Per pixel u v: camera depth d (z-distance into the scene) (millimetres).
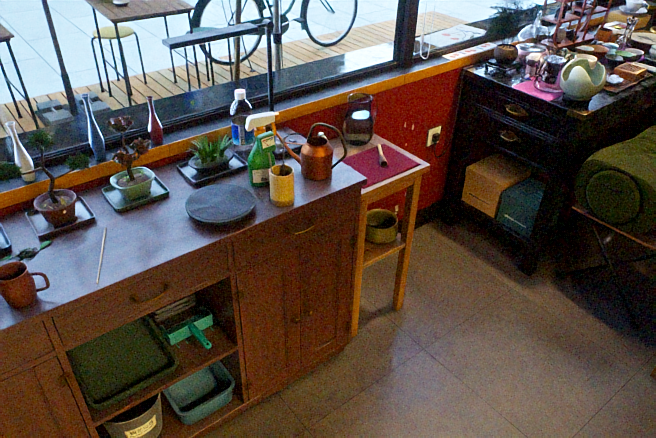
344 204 1689
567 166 2240
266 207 1536
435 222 2928
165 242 1395
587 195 2226
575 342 2257
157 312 1743
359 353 2180
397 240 2174
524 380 2092
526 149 2344
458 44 2485
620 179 2080
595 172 2171
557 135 2205
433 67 2324
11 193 1460
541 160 2304
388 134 2350
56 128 1780
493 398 2022
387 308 2390
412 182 1984
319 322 1935
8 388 1238
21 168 1328
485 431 1909
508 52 2332
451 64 2392
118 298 1311
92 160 1598
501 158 2776
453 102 2539
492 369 2131
